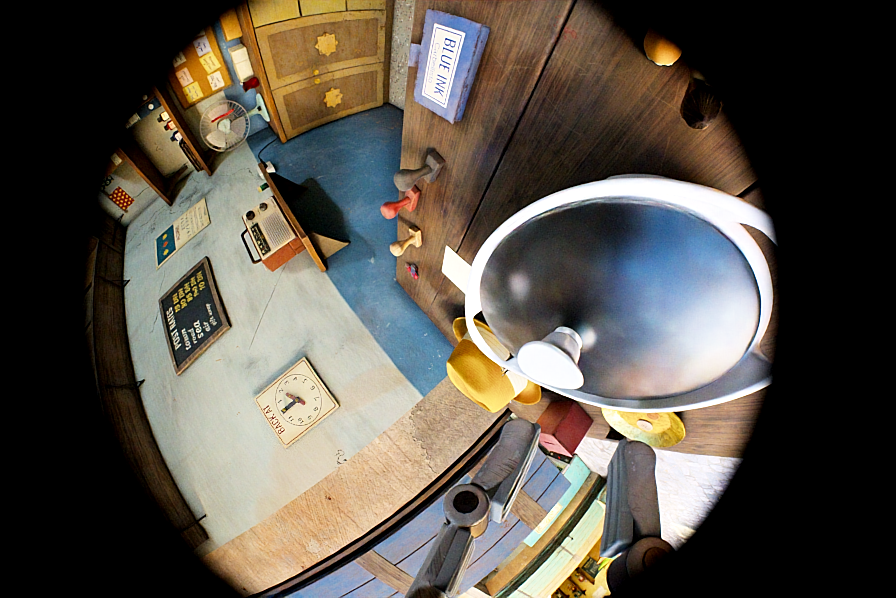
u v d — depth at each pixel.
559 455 2.599
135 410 0.377
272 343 0.646
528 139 0.164
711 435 0.122
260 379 0.597
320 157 0.979
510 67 0.125
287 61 0.621
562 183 0.168
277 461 0.514
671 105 0.063
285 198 0.836
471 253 0.352
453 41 0.123
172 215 0.728
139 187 0.598
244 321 0.650
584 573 2.212
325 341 0.683
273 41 0.493
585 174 0.146
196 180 0.829
